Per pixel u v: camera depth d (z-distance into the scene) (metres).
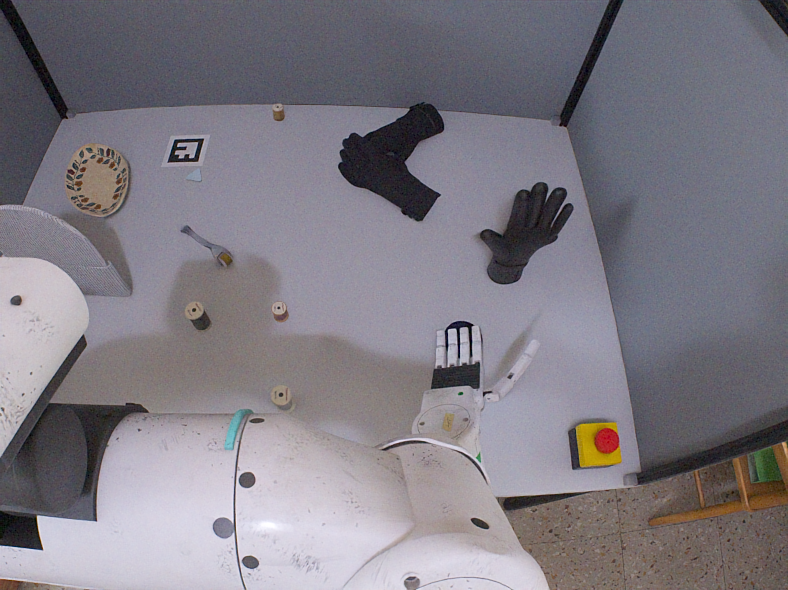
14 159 0.887
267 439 0.232
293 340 0.851
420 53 0.989
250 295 0.883
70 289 0.178
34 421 0.156
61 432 0.180
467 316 0.899
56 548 0.197
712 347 0.627
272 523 0.208
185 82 1.026
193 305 0.804
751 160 0.538
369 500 0.229
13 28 0.803
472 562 0.199
